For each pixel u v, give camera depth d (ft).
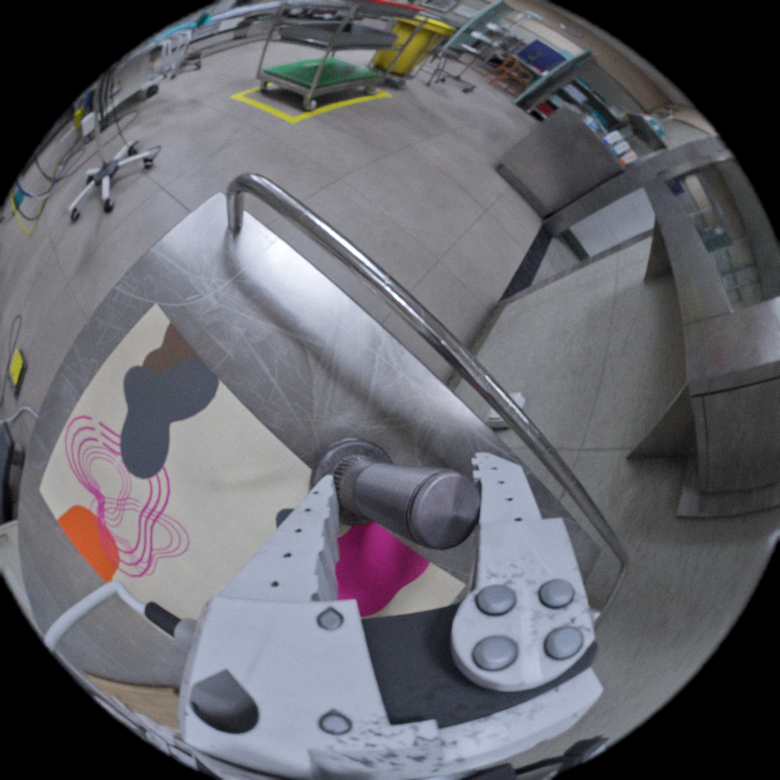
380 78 3.748
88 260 2.188
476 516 0.238
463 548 0.534
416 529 0.217
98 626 0.202
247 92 3.244
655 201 0.871
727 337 0.327
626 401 1.312
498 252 4.635
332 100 3.923
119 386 0.344
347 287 3.529
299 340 0.471
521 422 0.411
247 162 3.192
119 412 0.340
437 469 0.247
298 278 0.482
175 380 0.386
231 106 3.111
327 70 3.201
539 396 2.103
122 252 2.445
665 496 0.768
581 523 1.110
